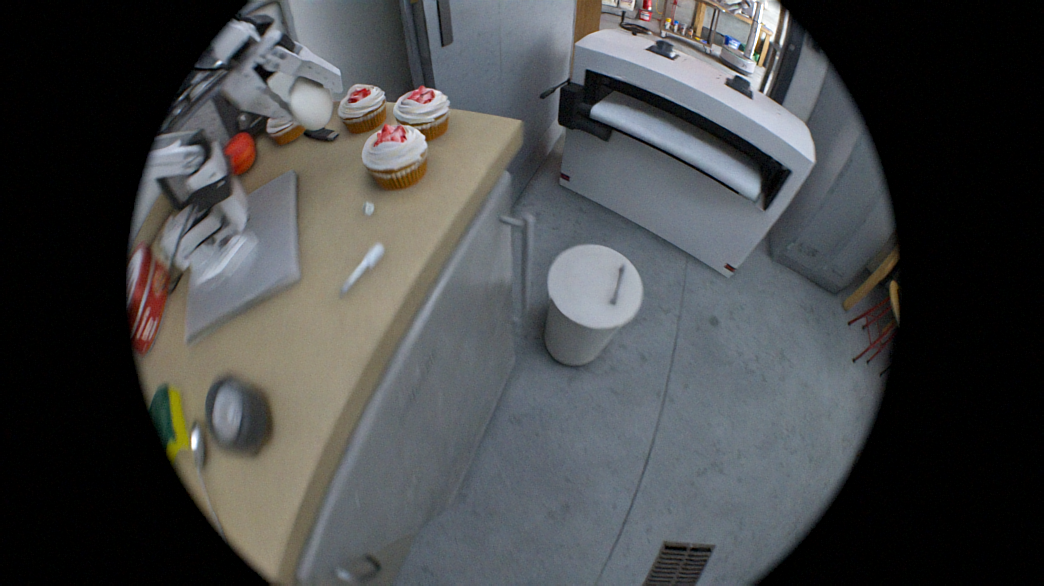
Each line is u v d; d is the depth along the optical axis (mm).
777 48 1069
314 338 230
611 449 972
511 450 981
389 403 280
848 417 872
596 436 998
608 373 1109
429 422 412
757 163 969
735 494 832
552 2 922
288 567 138
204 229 213
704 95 820
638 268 1330
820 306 1210
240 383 164
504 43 798
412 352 298
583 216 1475
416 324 299
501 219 419
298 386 209
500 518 863
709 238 1234
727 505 814
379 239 278
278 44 154
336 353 224
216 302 231
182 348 215
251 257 257
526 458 967
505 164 370
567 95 1065
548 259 1354
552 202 1519
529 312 1234
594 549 793
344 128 382
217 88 264
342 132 377
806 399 979
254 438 156
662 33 3146
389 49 768
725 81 855
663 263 1343
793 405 977
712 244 1244
